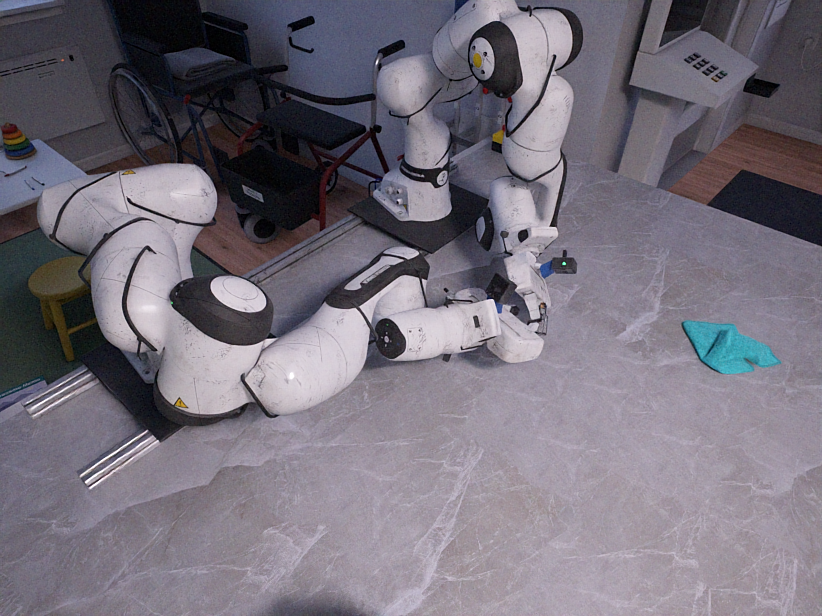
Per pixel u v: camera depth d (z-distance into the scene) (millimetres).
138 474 956
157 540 872
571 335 1210
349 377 808
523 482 951
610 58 1883
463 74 1148
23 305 2371
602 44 1877
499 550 865
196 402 703
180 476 954
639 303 1288
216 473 959
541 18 961
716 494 938
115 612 796
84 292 2267
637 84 1934
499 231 1175
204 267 2570
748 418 1053
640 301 1293
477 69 974
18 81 2731
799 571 846
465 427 1033
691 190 3124
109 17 2953
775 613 802
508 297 1006
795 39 3374
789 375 1132
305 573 838
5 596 810
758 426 1040
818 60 3350
